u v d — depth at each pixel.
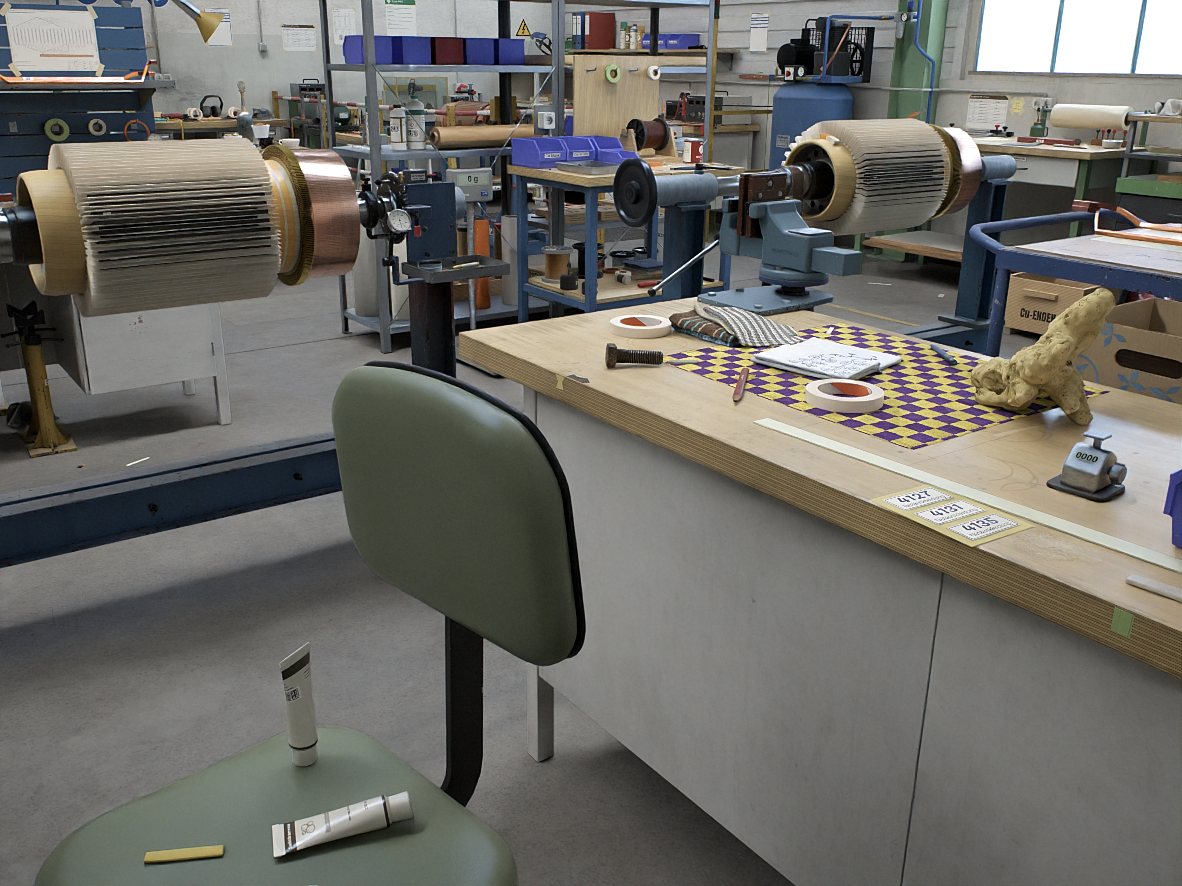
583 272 5.340
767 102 8.573
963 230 7.329
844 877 1.465
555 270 5.202
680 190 3.294
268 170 2.575
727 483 1.509
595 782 2.086
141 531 2.643
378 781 1.270
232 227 2.484
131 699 2.337
